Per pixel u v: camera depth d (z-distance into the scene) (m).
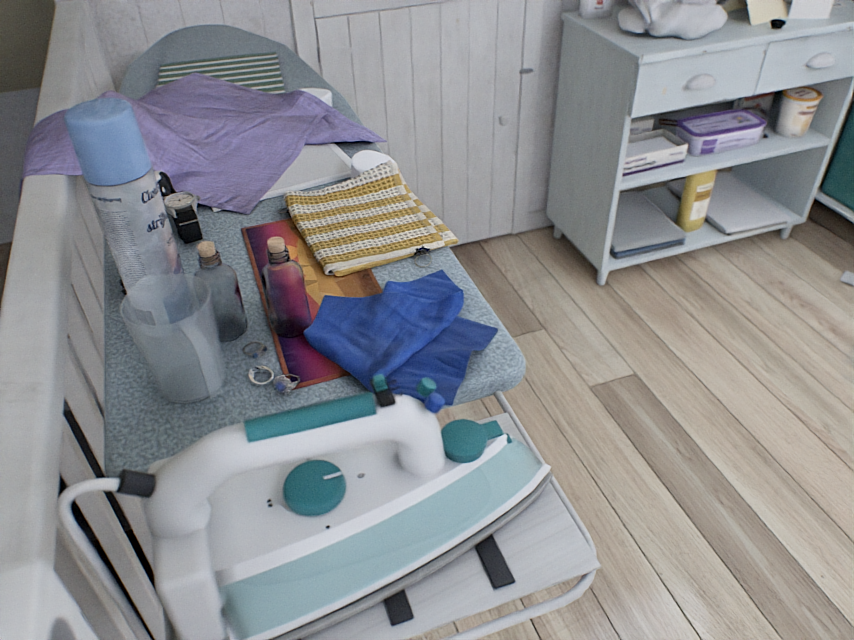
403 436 0.441
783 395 1.836
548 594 1.427
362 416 0.427
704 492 1.608
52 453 0.560
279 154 0.980
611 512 1.574
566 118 2.133
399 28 1.895
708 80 1.807
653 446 1.716
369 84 1.960
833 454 1.683
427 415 0.449
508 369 0.644
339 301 0.723
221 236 0.831
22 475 0.525
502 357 0.656
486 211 2.364
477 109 2.123
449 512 0.479
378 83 1.967
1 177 2.376
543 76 2.149
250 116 1.068
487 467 0.491
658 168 2.037
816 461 1.668
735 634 1.354
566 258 2.343
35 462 0.536
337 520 0.448
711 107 2.357
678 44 1.764
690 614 1.387
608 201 2.018
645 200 2.351
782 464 1.664
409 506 0.462
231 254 0.801
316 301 0.726
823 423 1.758
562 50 2.062
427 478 0.472
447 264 0.774
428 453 0.459
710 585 1.433
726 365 1.928
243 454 0.406
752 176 2.500
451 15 1.923
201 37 1.404
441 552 0.495
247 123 1.021
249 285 0.754
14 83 2.182
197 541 0.419
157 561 0.410
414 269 0.769
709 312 2.105
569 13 1.985
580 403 1.833
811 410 1.793
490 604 0.481
